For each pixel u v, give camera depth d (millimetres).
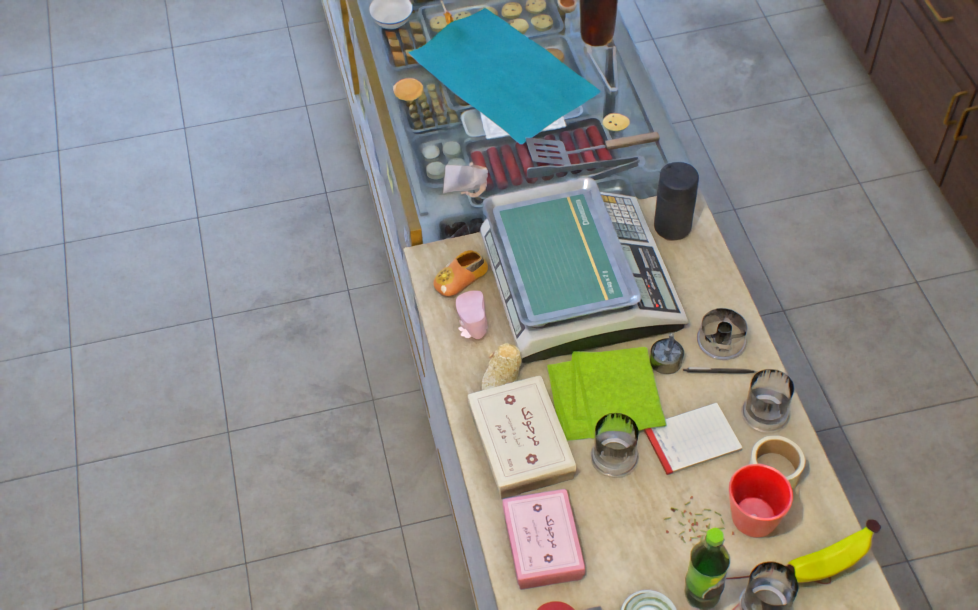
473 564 2881
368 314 3764
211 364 3675
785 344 3650
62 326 3776
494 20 3062
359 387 3610
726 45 4406
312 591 3244
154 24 4567
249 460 3480
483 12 3080
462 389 2492
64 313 3804
